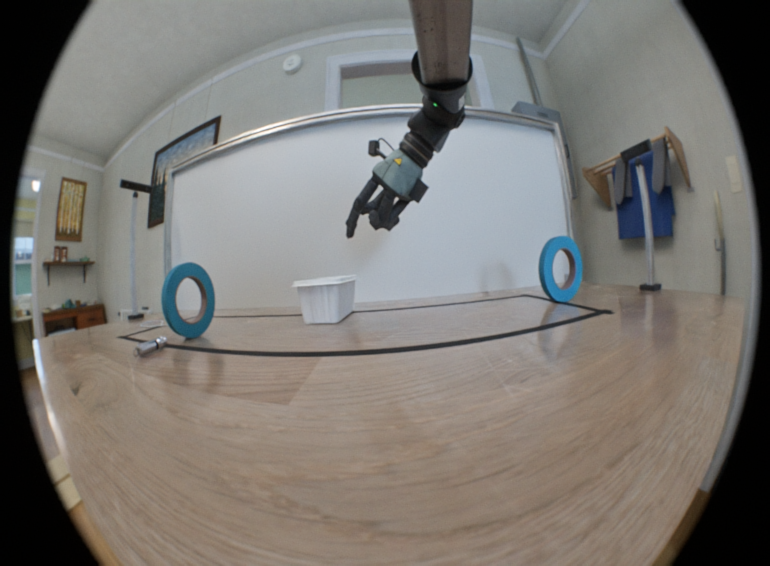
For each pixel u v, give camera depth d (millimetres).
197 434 110
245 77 1219
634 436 62
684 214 388
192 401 149
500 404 147
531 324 323
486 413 141
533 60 1199
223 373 218
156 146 1234
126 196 1247
